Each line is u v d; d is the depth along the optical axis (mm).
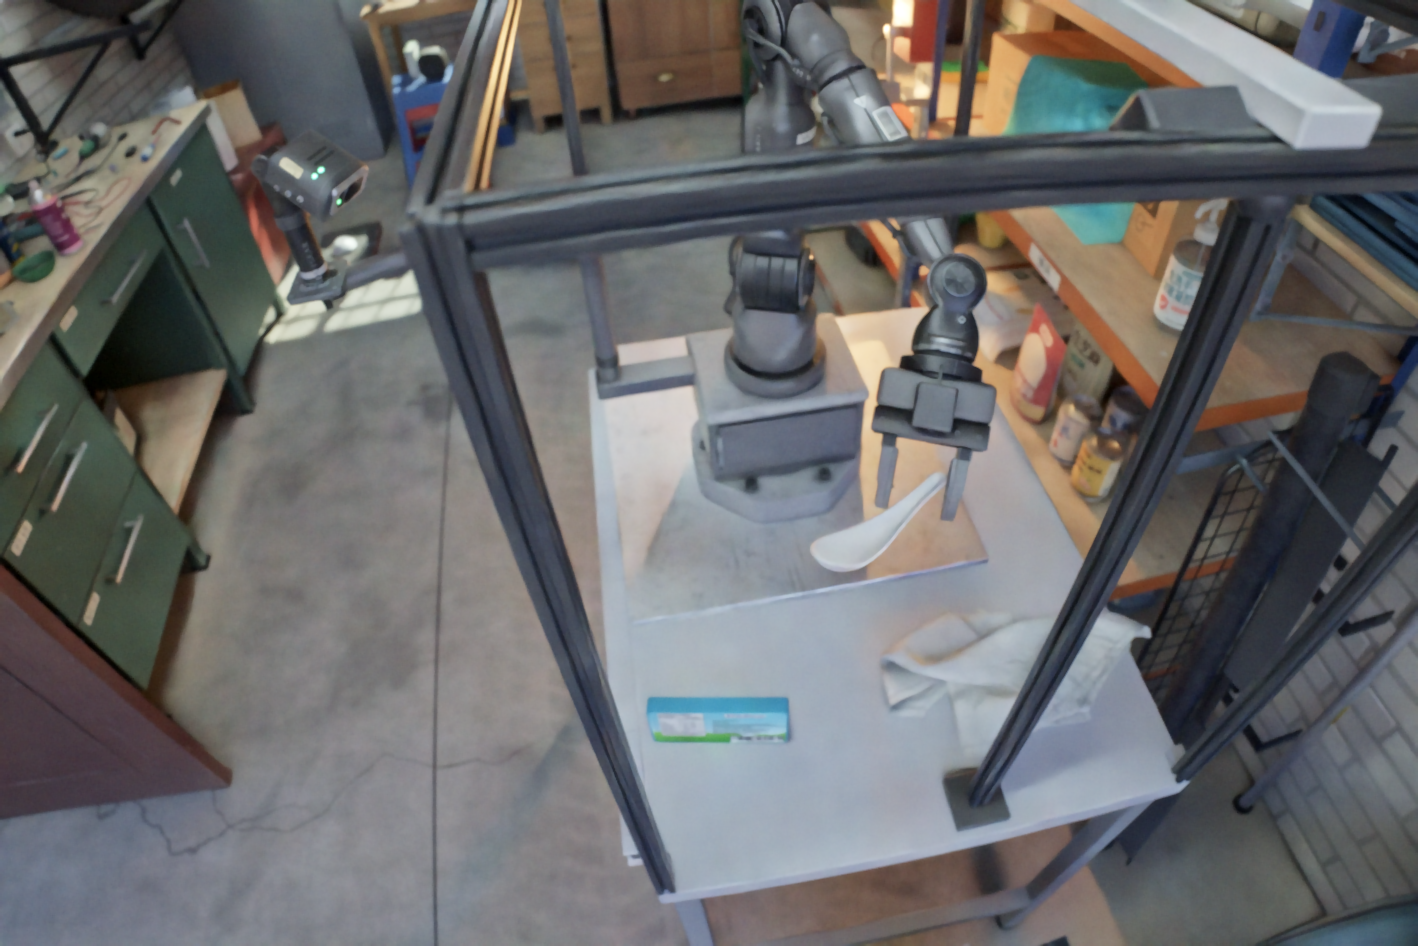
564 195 240
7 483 1322
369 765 1660
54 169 2013
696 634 987
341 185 646
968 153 246
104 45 2086
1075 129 1265
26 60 2051
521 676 1801
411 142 3219
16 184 1984
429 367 2602
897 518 673
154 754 1468
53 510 1396
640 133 3757
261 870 1494
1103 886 1381
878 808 821
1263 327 1071
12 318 1465
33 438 1371
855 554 662
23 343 1399
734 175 241
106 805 1590
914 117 1612
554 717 1726
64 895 1445
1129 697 879
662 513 1109
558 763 1651
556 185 245
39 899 1438
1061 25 1711
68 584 1456
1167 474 427
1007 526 1067
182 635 1915
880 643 960
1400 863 1108
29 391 1417
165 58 3102
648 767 871
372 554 2071
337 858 1514
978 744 854
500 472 315
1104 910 1350
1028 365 1479
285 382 2614
